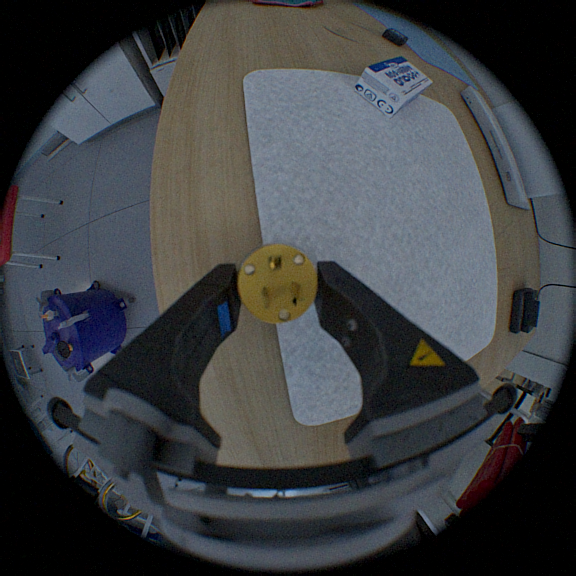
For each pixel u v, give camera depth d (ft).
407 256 0.470
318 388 0.466
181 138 0.401
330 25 0.398
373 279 0.463
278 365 0.463
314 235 0.442
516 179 0.428
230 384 0.454
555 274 0.523
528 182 0.441
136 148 2.466
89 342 1.601
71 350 1.384
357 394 0.480
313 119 0.423
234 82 0.399
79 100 1.005
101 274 2.554
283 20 0.375
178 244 0.422
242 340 0.450
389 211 0.458
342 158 0.437
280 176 0.425
